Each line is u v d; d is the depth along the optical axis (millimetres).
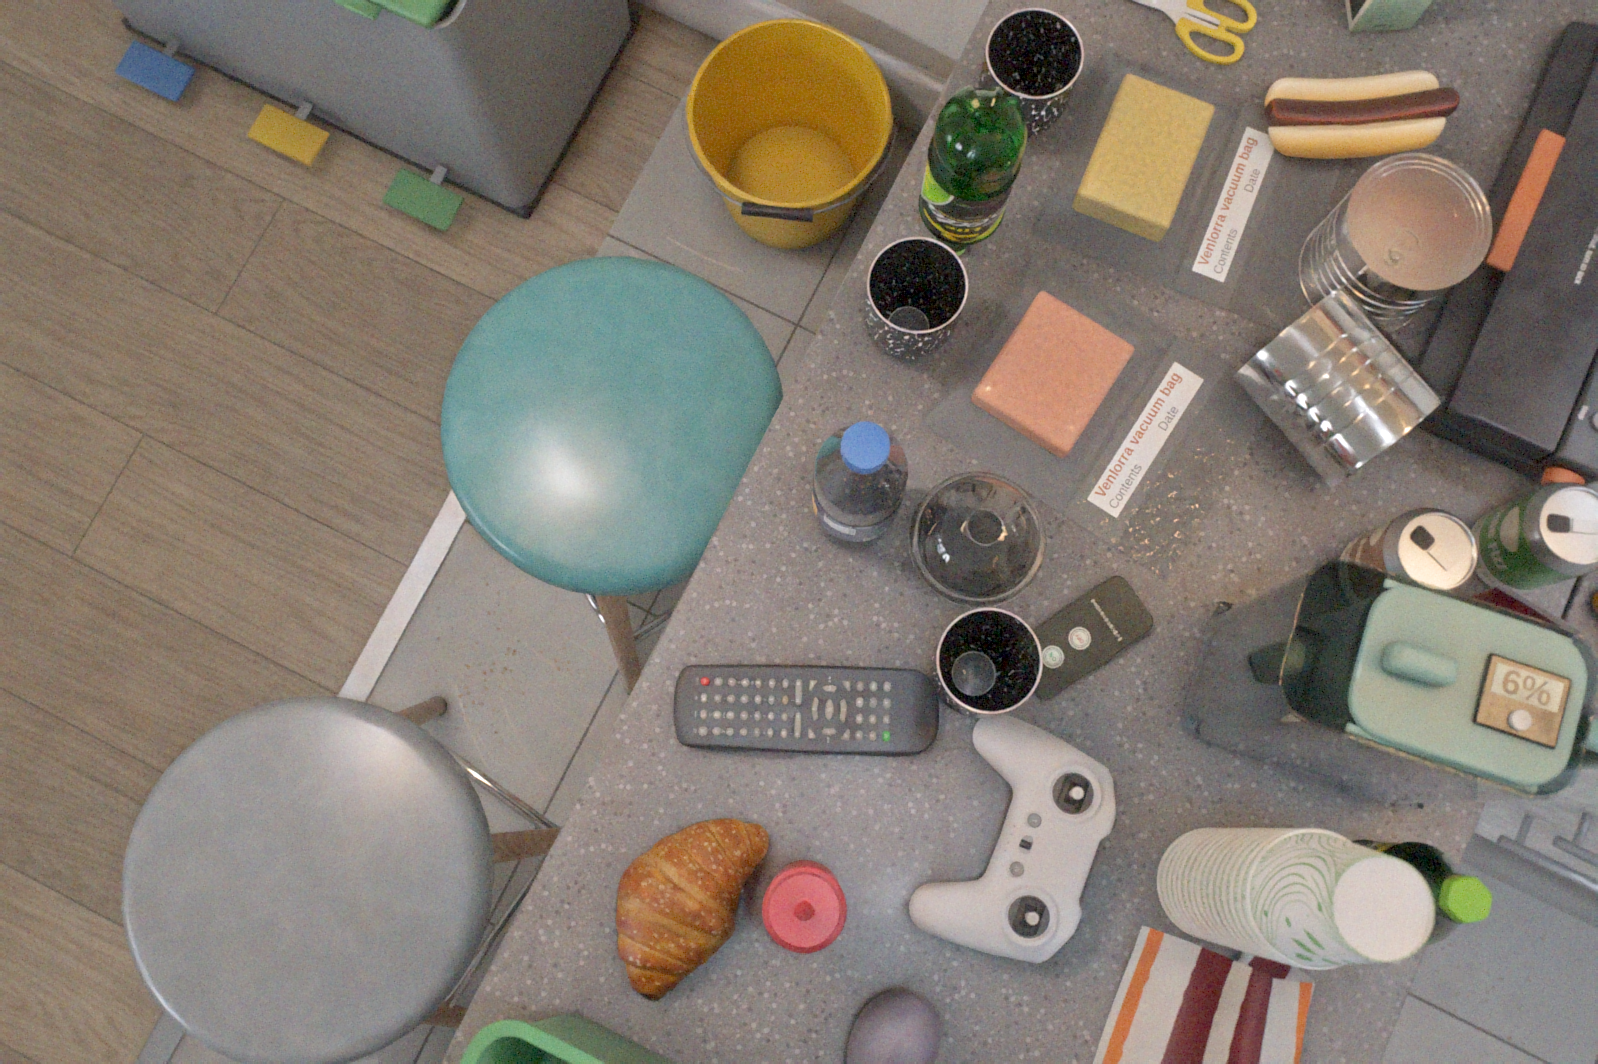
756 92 2100
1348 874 798
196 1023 1350
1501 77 1236
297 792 1386
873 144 2033
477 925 1376
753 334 1470
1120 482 1172
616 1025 1100
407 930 1364
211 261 2164
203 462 2110
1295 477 1175
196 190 2183
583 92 2147
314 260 2164
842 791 1130
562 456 1444
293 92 2132
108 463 2109
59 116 2204
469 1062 885
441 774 1391
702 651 1149
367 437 2116
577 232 2172
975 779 1132
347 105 2069
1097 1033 1099
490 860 1404
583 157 2193
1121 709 1142
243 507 2098
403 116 1997
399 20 1682
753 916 1114
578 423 1450
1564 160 1162
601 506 1435
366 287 2157
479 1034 888
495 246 2168
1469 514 1169
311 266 2162
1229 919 939
